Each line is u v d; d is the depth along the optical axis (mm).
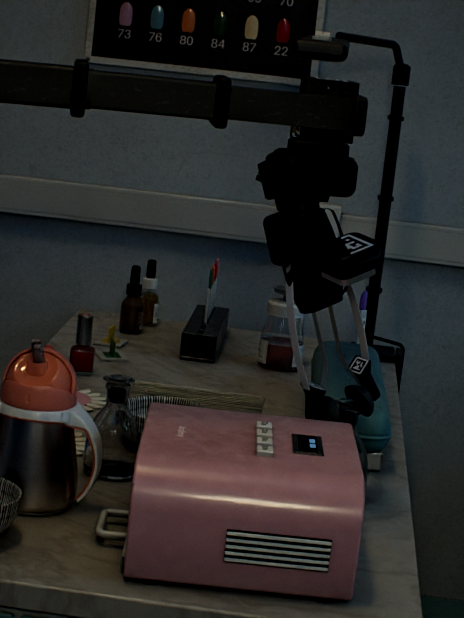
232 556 1235
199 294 2306
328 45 1520
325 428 1392
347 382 1716
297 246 1442
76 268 2315
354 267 1391
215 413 1403
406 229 2233
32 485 1366
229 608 1214
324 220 1447
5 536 1318
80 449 1588
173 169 2270
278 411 1834
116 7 2215
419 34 2195
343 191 1384
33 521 1364
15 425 1367
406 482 1603
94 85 1310
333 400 1499
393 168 2128
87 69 1299
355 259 1389
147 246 2298
